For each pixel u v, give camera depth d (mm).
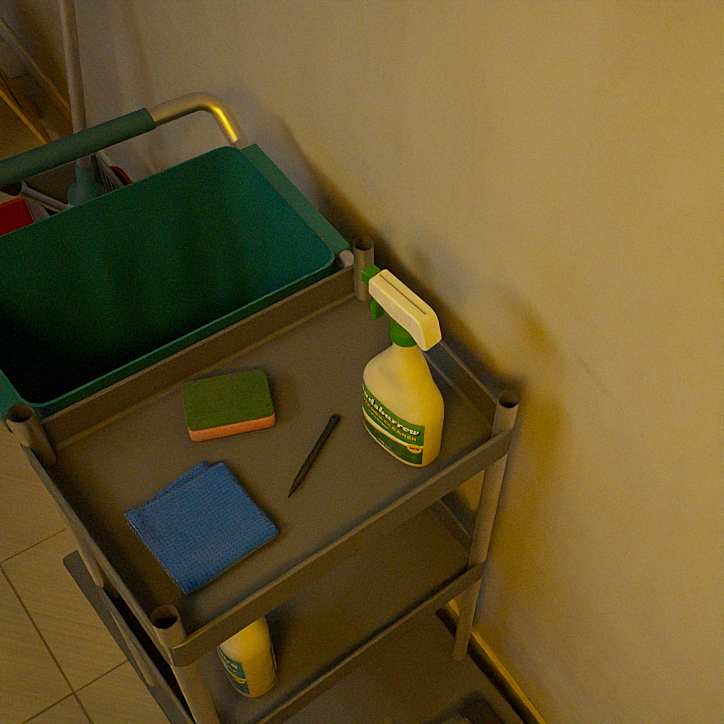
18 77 2716
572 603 1564
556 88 985
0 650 1929
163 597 1122
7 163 1307
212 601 1127
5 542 2041
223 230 1536
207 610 1121
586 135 982
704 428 1059
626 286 1049
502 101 1068
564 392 1263
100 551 1088
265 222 1486
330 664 1487
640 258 1007
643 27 853
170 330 1613
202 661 1463
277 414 1265
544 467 1412
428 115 1204
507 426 1237
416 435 1189
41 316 1412
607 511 1324
